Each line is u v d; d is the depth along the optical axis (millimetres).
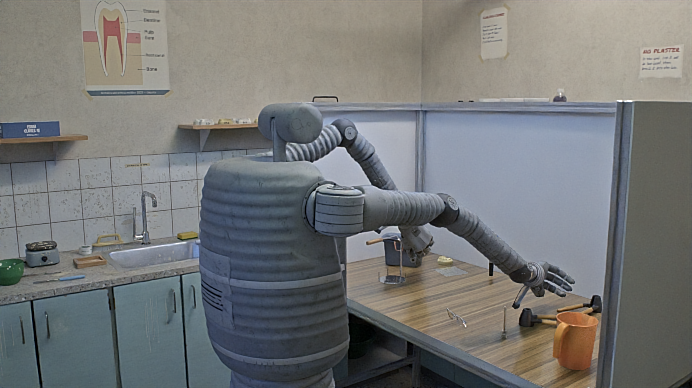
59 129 2531
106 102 2786
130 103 2853
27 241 2641
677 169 1456
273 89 3307
